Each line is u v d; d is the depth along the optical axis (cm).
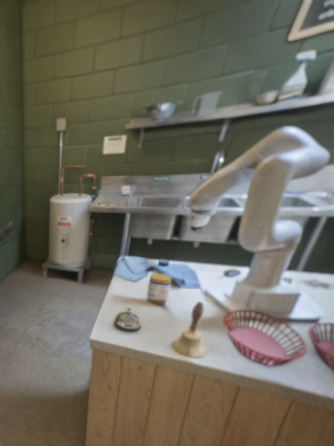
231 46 253.9
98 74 295.5
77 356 224.3
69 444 161.4
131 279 133.3
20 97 330.1
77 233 321.8
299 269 239.7
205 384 87.4
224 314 105.3
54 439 164.2
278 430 84.1
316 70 242.7
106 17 278.9
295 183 266.6
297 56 228.9
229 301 109.6
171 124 285.6
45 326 262.5
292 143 91.0
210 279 129.6
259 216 90.7
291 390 76.8
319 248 278.3
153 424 100.8
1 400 190.0
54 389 196.0
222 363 83.8
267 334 94.1
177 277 125.8
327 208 218.9
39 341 243.3
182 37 263.0
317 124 251.4
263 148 95.6
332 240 273.3
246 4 244.6
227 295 112.6
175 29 263.1
